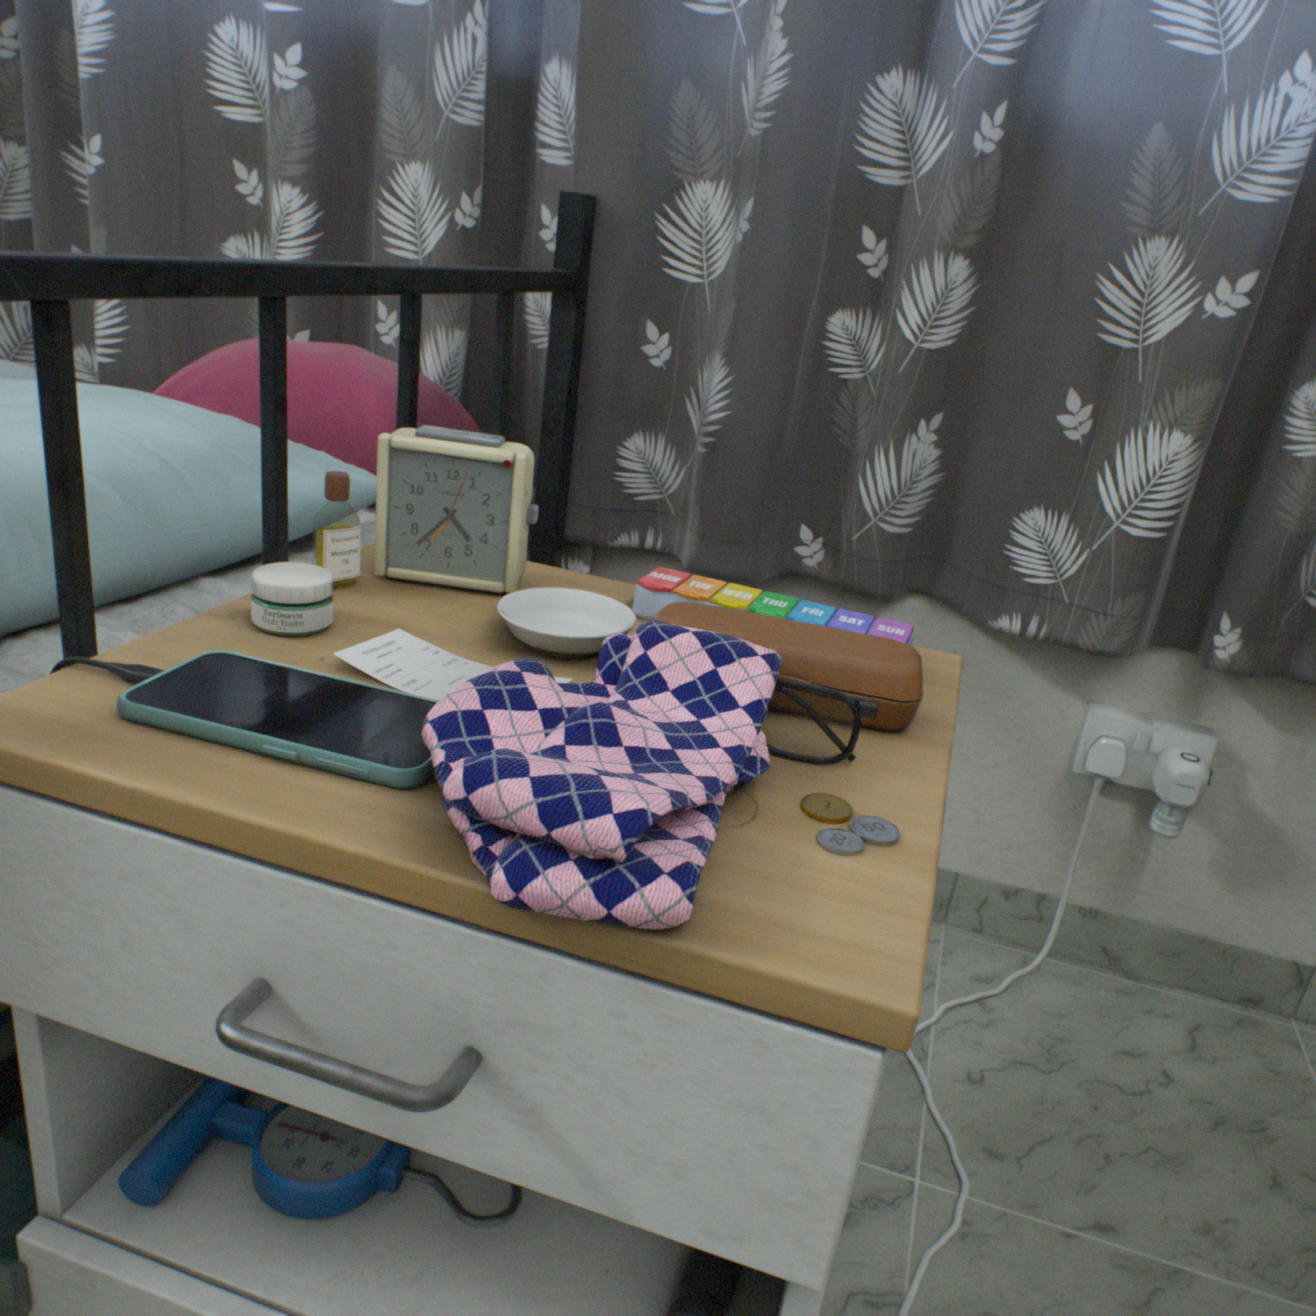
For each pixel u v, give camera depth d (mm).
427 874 413
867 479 1219
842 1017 381
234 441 916
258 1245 591
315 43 1226
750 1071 402
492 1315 571
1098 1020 1302
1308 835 1280
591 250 1185
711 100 1149
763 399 1168
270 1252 588
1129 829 1339
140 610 815
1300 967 1330
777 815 489
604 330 1215
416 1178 628
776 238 1104
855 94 1088
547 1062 429
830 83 1055
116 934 476
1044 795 1355
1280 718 1244
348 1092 468
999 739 1347
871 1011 377
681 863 392
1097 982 1374
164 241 1347
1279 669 1193
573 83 1156
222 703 499
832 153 1089
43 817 464
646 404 1266
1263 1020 1346
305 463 958
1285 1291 973
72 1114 582
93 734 474
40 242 1396
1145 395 1106
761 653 528
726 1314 590
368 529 1096
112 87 1264
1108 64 1020
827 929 411
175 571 836
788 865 450
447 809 430
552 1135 442
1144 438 1113
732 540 1230
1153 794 1316
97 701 503
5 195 1422
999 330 1164
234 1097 659
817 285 1144
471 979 426
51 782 454
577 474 1289
